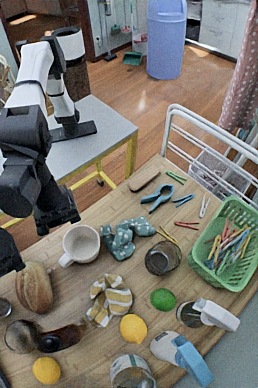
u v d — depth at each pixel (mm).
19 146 316
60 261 447
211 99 1884
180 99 2003
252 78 417
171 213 525
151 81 2347
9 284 477
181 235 469
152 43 2135
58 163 731
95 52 2895
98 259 487
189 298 344
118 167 1608
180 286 373
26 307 383
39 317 397
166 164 651
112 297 362
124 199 602
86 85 1704
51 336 235
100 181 1464
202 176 1258
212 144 1502
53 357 314
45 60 417
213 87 2011
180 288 370
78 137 802
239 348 168
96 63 2955
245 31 359
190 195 538
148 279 412
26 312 411
